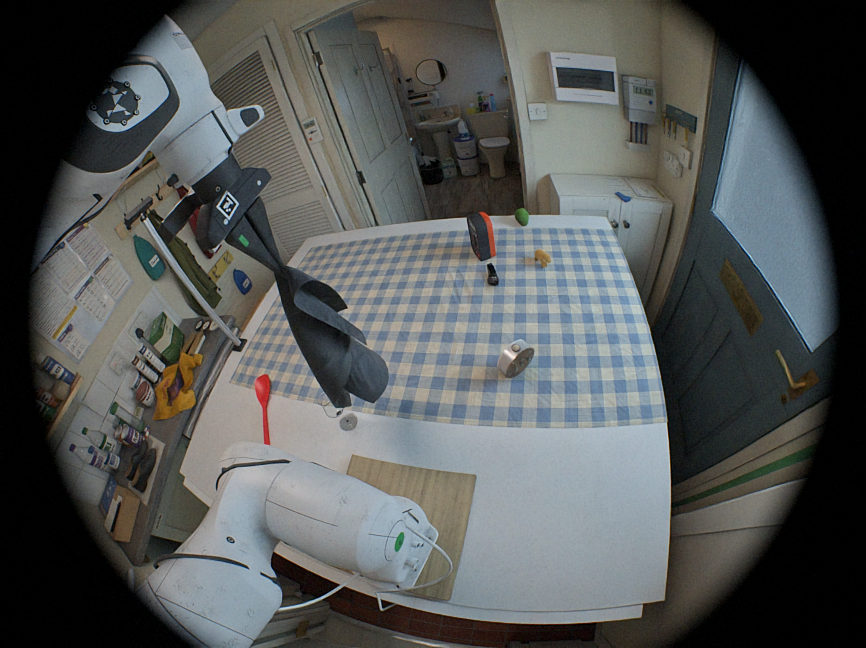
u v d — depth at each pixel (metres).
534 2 0.644
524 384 0.692
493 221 1.176
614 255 0.903
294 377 0.865
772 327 0.451
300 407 0.788
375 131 1.668
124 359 0.921
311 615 0.796
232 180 0.233
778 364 0.418
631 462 0.493
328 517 0.214
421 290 0.990
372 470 0.614
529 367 0.719
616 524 0.415
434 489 0.560
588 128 1.073
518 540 0.459
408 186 2.243
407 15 2.075
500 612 0.356
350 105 1.366
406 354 0.832
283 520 0.216
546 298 0.849
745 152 0.447
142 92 0.089
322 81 1.126
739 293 0.617
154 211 1.010
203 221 0.229
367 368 0.527
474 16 1.675
